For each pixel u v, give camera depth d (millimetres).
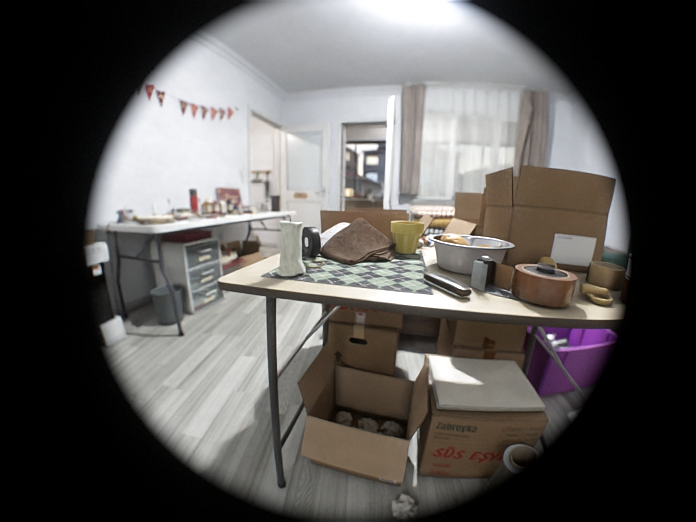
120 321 1303
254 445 796
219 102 2430
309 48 2399
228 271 2610
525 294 390
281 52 2457
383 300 394
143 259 1391
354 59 2629
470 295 425
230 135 2682
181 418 857
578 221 561
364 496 640
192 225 1459
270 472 699
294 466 732
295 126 3682
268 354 536
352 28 2052
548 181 544
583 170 2766
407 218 909
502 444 624
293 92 3577
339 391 963
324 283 462
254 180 4103
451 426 642
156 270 1745
